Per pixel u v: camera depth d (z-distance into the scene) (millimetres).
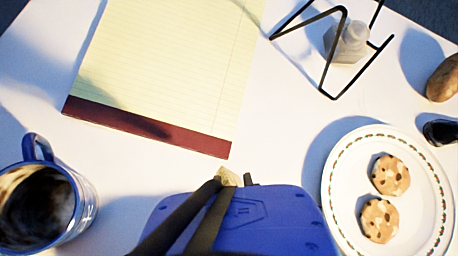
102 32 395
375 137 429
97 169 357
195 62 410
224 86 409
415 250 400
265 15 461
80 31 397
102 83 377
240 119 409
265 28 455
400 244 402
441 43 518
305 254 116
